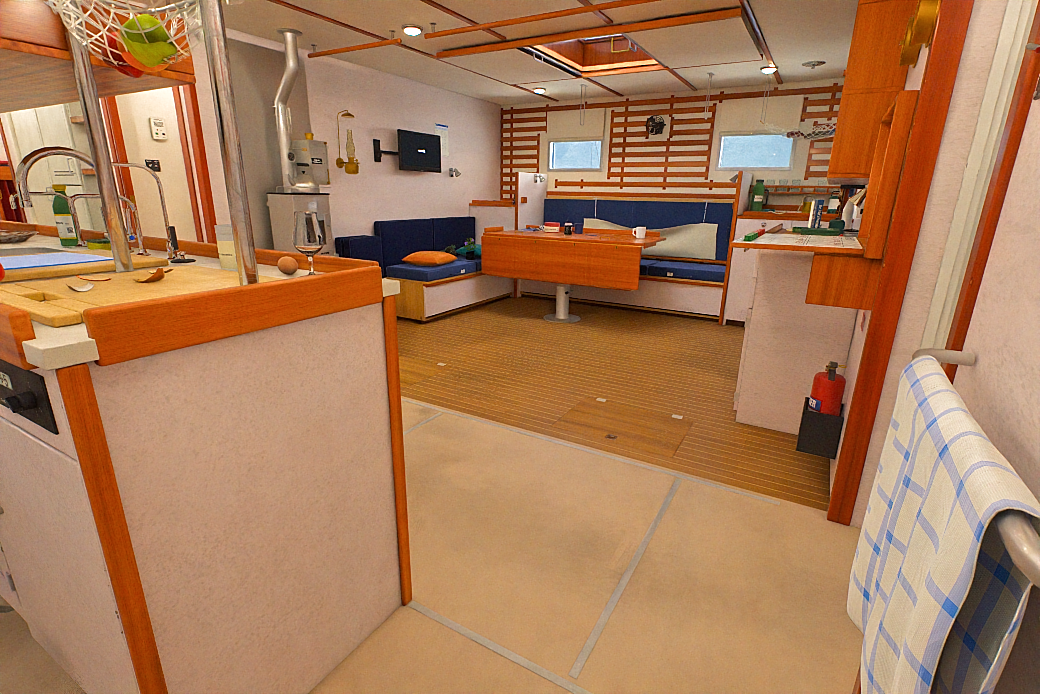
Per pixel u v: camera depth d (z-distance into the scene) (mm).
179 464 834
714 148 4821
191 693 916
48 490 830
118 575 768
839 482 1769
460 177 5391
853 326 2247
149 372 773
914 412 495
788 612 1416
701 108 4787
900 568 439
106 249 1619
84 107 1053
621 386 3058
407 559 1384
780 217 4107
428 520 1783
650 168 5155
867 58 2012
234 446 912
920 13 1467
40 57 1020
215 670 951
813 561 1616
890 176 1530
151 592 828
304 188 3455
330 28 3157
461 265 4630
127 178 3716
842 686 1204
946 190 1451
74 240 1730
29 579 1045
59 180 4260
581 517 1815
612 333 4218
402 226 4619
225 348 869
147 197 3946
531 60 3633
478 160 5613
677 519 1813
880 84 2012
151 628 824
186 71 1227
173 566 852
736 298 4427
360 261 1211
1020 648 388
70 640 998
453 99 5099
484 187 5790
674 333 4252
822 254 1700
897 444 526
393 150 4522
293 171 3560
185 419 831
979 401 569
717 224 4843
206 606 915
